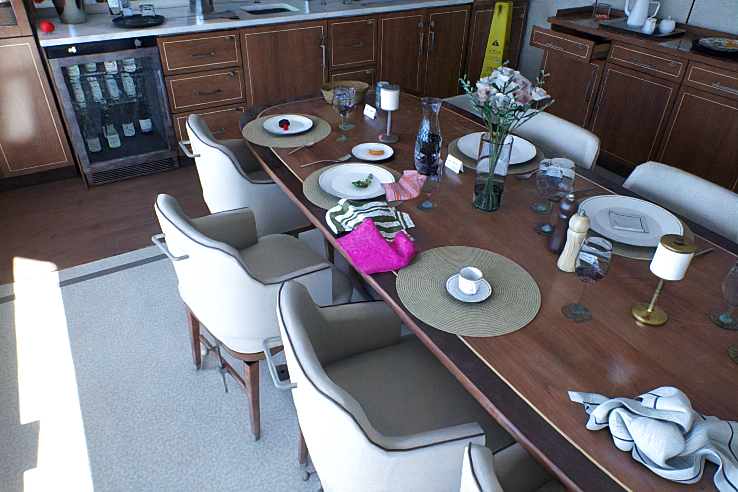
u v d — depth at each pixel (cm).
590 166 210.4
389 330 157.2
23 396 202.9
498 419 108.6
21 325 235.0
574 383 114.8
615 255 154.9
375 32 381.4
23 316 239.8
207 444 186.7
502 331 127.5
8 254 279.0
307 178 191.8
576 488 95.0
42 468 178.3
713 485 95.7
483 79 157.9
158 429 191.5
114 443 186.5
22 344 225.4
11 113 310.1
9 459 180.9
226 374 213.2
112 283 260.2
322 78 378.6
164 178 352.1
